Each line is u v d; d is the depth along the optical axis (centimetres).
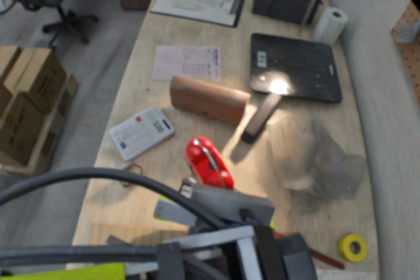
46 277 12.1
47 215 135.9
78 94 171.3
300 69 64.8
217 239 15.3
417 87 40.6
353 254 46.3
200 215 21.3
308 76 63.9
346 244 47.1
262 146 58.2
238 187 53.9
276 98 56.9
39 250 11.6
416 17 38.2
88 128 159.9
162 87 64.8
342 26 65.7
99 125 160.9
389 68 52.2
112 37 196.1
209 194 23.0
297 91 61.6
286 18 76.3
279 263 17.7
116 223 50.2
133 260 12.6
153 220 50.6
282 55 66.8
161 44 71.5
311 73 64.4
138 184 19.6
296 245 20.1
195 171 39.3
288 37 70.1
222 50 70.9
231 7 78.6
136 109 61.7
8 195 14.1
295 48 68.2
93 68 181.6
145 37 72.7
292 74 63.9
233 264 21.2
